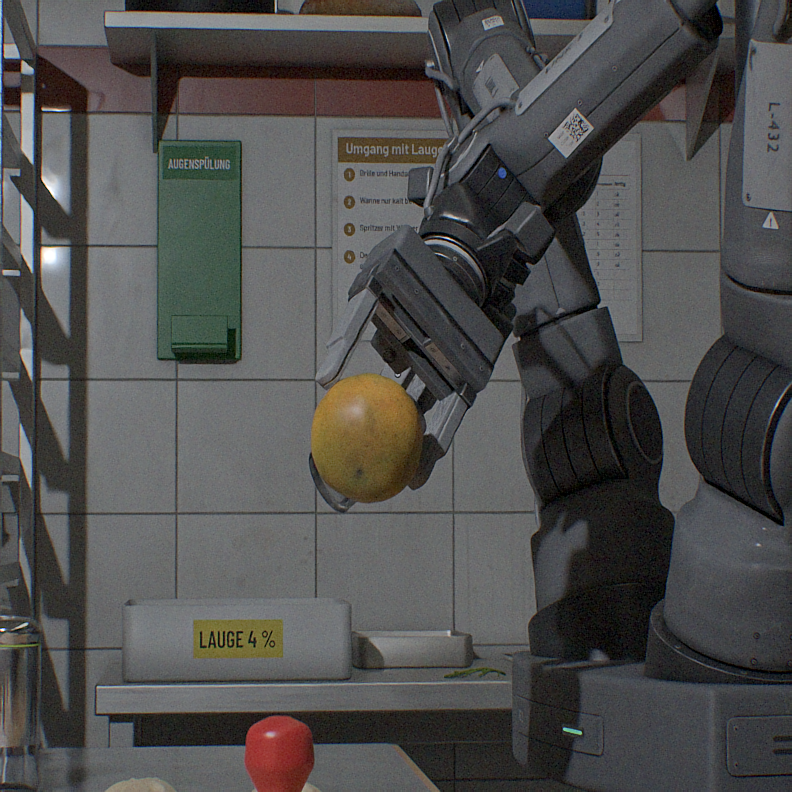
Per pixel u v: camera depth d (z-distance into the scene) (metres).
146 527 3.652
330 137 3.714
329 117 3.718
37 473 3.638
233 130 3.698
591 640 1.833
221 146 3.683
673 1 1.492
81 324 3.657
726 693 1.532
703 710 1.534
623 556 1.863
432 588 3.695
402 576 3.691
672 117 3.776
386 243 1.535
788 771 1.540
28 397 3.571
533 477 1.946
